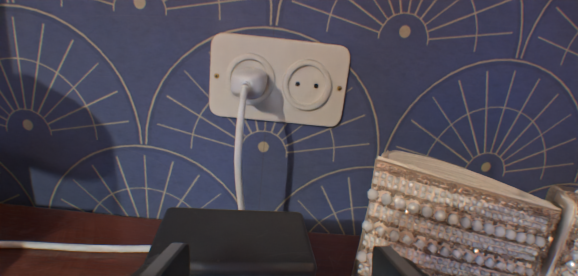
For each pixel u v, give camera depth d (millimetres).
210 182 364
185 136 345
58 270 260
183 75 324
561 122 353
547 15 314
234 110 332
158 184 363
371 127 348
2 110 329
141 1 300
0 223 305
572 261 159
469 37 320
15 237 290
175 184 363
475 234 161
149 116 337
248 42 310
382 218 162
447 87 336
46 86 323
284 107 332
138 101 331
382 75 330
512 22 316
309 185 369
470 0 308
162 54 317
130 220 340
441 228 158
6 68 315
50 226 312
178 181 362
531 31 319
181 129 343
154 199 369
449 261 165
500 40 321
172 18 306
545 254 169
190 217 193
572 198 158
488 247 163
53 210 338
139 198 368
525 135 357
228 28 311
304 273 165
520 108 346
